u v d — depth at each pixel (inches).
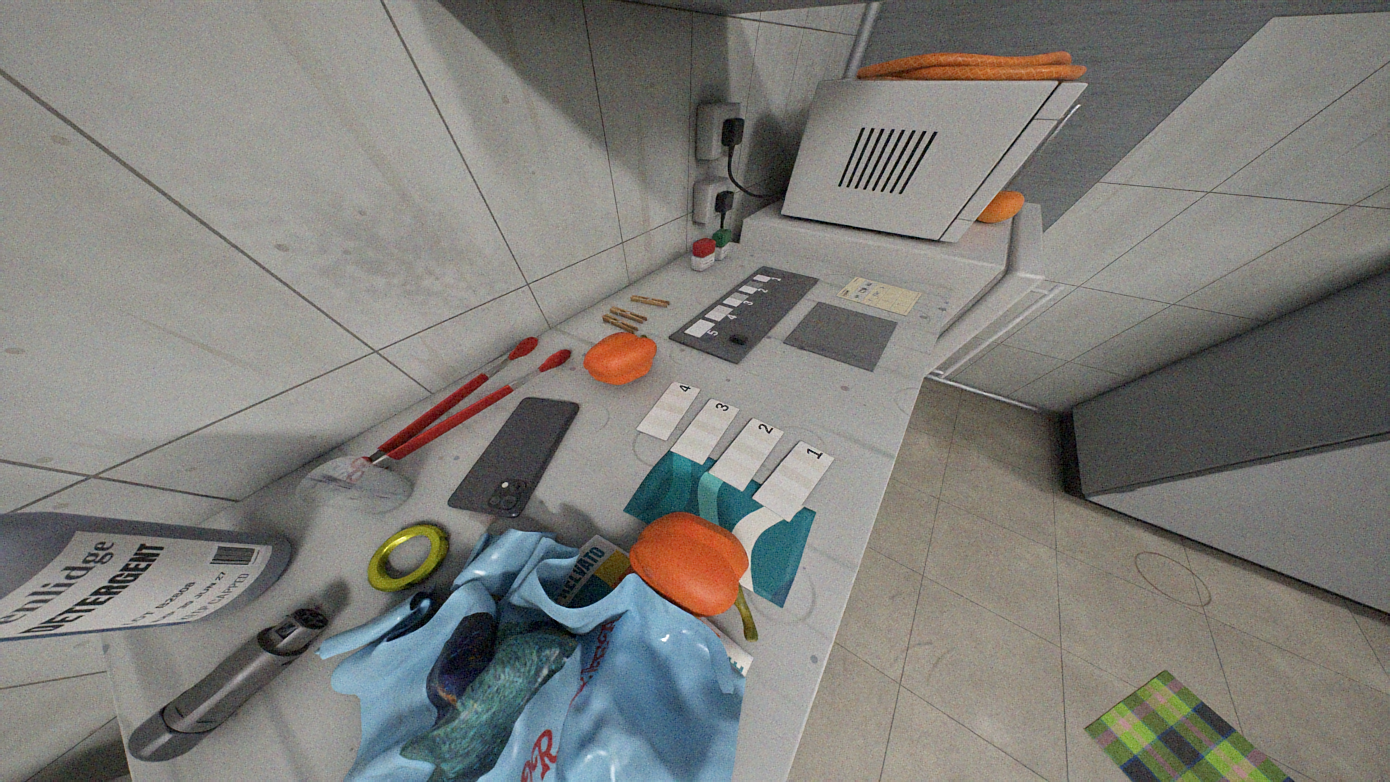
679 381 16.84
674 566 8.27
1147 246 32.33
